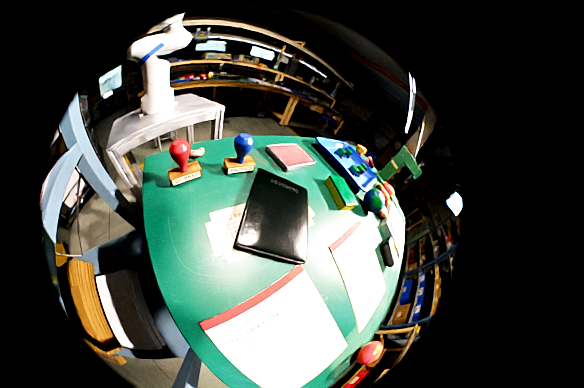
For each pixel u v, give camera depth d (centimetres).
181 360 37.4
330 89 446.7
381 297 15.1
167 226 14.6
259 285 13.9
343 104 444.6
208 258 14.1
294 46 76.1
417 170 21.5
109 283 18.5
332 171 30.4
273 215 17.4
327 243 18.8
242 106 240.4
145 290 26.6
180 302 10.8
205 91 297.5
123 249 29.8
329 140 36.2
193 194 17.7
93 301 11.4
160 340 18.0
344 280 15.9
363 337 10.0
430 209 126.6
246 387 5.2
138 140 27.0
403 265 128.8
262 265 15.1
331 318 12.4
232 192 19.3
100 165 11.9
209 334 9.5
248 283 13.7
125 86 167.3
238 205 18.4
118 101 186.1
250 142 16.3
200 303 11.4
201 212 16.7
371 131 387.0
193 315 10.4
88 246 49.3
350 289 15.2
